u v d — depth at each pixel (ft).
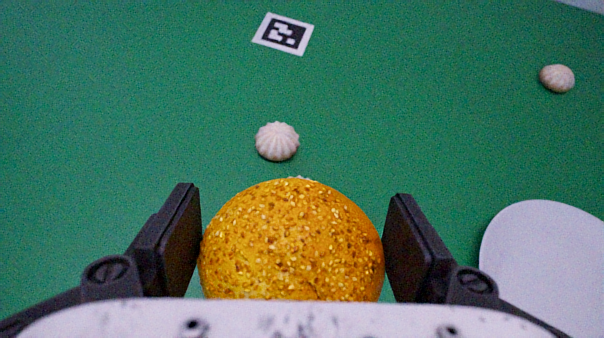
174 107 1.207
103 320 0.173
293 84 1.356
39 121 1.097
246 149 1.157
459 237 1.098
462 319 0.191
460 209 1.156
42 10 1.368
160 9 1.479
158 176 1.056
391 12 1.733
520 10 1.939
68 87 1.185
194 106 1.223
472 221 1.138
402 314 0.191
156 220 0.319
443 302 0.283
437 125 1.353
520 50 1.723
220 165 1.109
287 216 0.362
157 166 1.073
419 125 1.338
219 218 0.391
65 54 1.263
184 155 1.109
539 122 1.453
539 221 1.130
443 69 1.548
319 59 1.459
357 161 1.200
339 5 1.698
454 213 1.144
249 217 0.366
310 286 0.358
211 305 0.186
